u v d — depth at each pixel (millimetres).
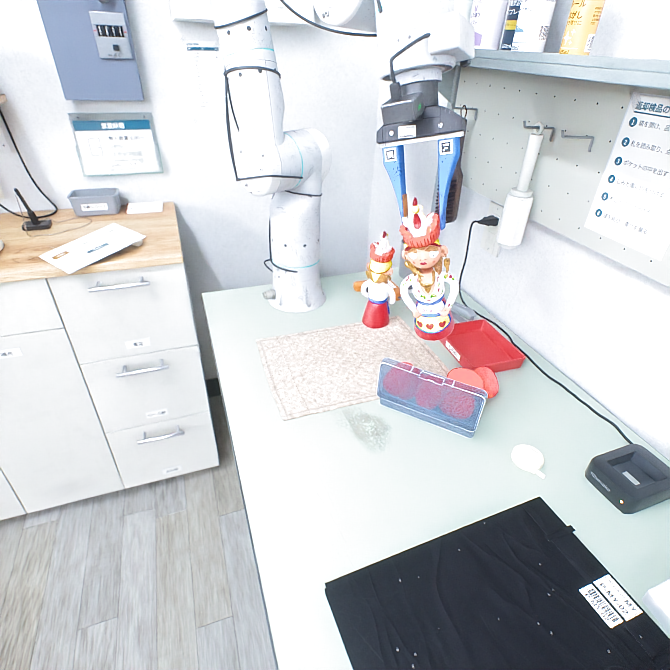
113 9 1199
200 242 1681
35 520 1550
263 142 908
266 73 877
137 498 1629
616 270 833
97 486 1540
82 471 1483
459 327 1088
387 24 545
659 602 562
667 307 756
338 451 779
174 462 1599
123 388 1364
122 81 1287
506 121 990
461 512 687
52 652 1232
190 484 1684
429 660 501
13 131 1322
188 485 1680
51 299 1152
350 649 510
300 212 1033
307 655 526
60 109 1330
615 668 502
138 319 1259
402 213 655
